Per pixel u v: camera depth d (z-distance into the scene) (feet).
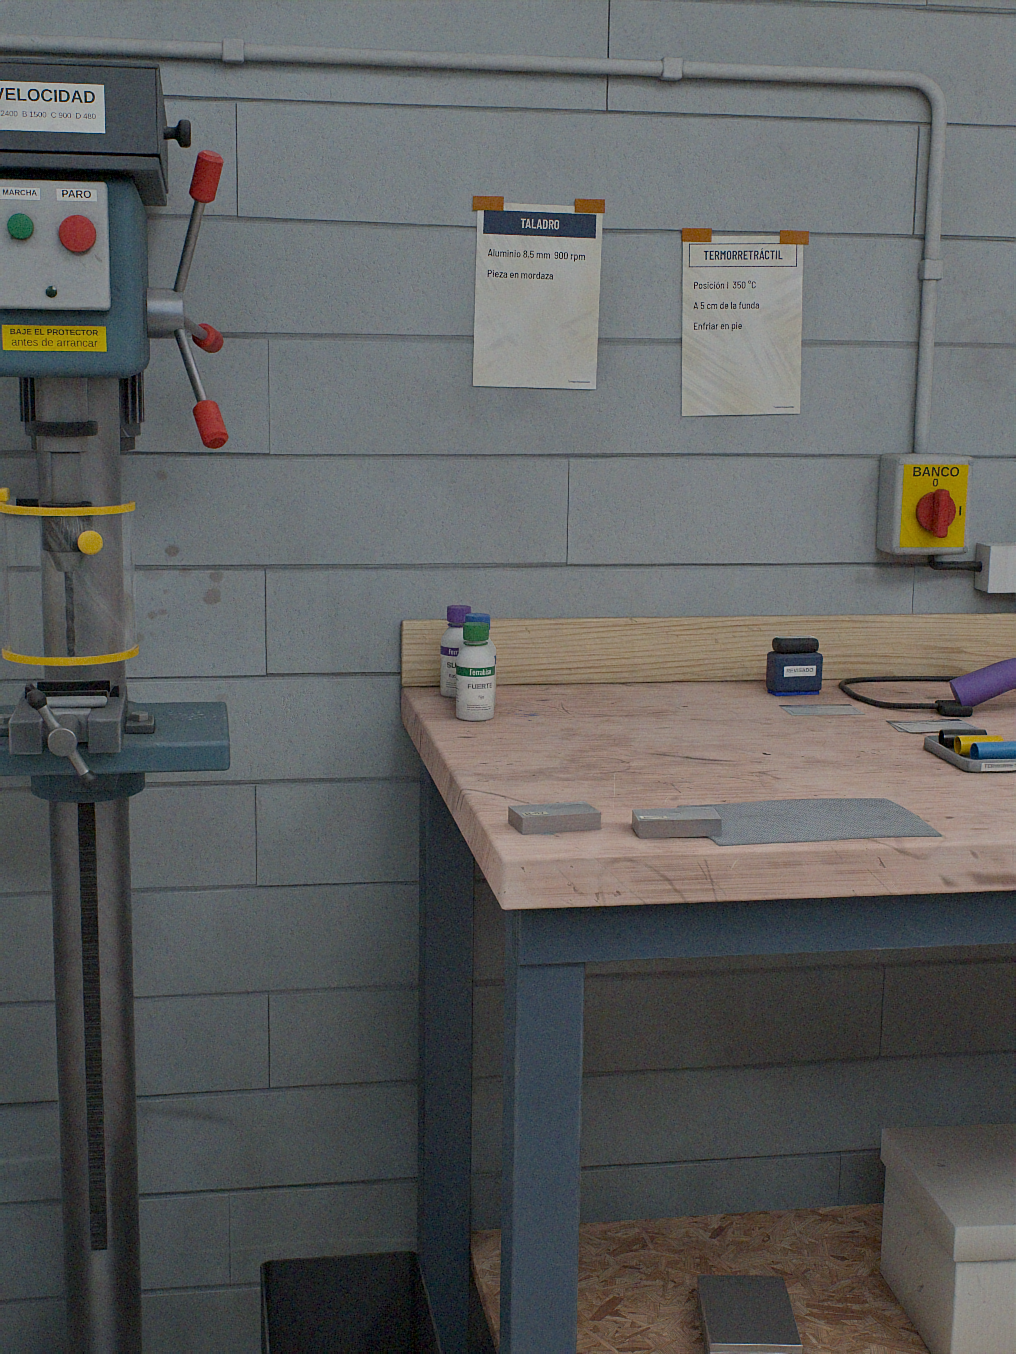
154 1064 7.278
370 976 7.364
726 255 7.055
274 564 6.991
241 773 7.121
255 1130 7.400
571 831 5.038
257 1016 7.313
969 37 7.064
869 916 5.105
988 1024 7.868
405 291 6.882
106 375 5.371
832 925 5.091
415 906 7.342
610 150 6.915
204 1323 7.520
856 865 4.945
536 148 6.868
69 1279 6.744
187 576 6.947
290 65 6.664
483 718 6.476
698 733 6.333
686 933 5.023
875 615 7.378
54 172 5.257
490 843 4.964
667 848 4.882
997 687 6.671
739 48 6.924
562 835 4.996
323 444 6.938
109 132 5.141
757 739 6.250
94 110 5.122
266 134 6.696
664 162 6.957
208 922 7.210
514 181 6.877
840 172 7.078
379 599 7.084
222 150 6.683
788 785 5.602
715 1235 7.516
